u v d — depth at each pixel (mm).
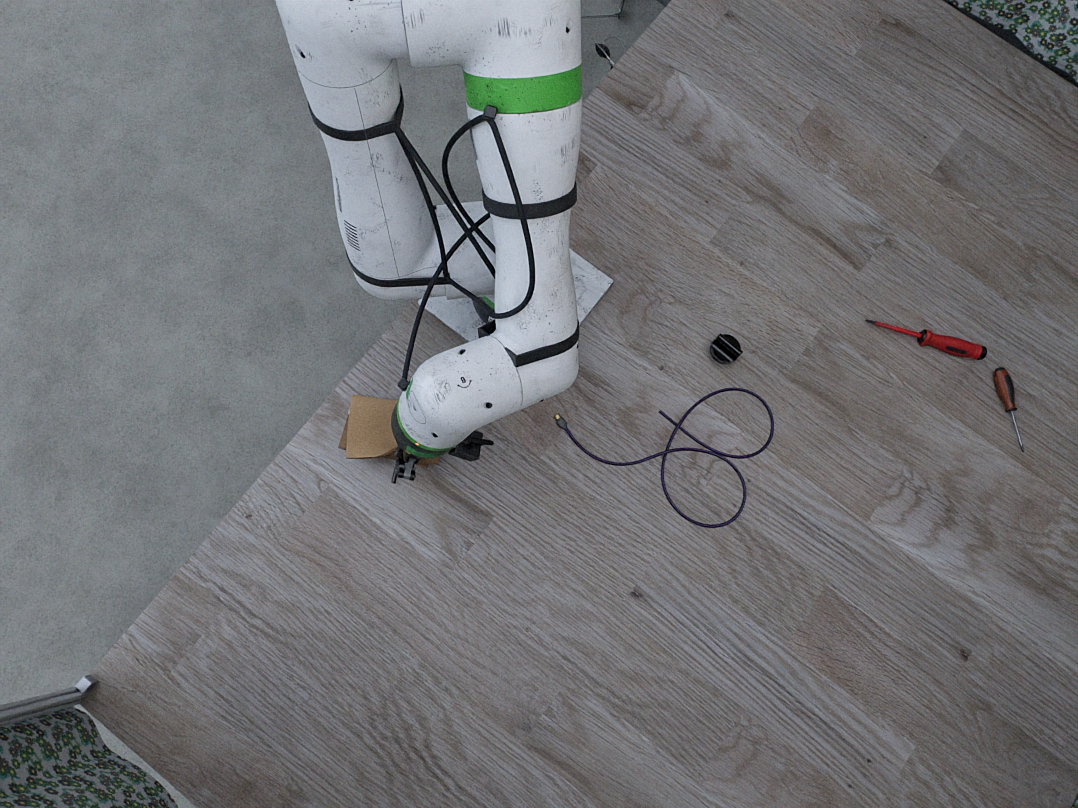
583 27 2276
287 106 2182
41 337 2009
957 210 1408
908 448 1307
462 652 1207
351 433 1240
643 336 1332
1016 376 1343
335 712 1181
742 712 1204
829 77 1459
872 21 1490
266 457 1964
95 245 2069
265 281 2066
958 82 1467
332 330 2044
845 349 1341
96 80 2176
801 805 1178
